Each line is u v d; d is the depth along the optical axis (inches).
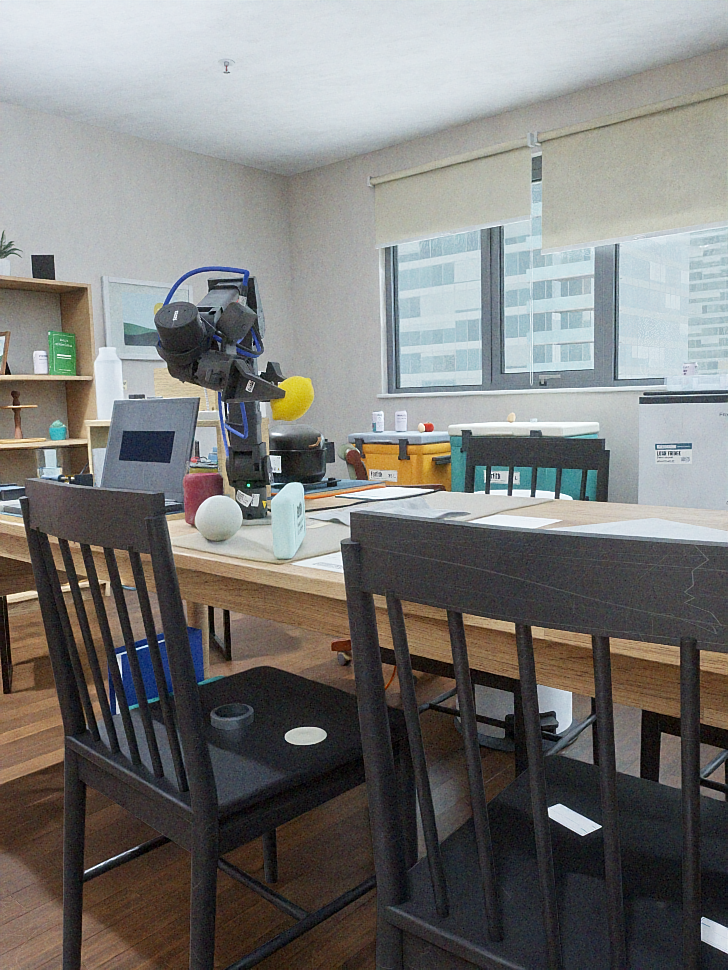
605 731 25.05
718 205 142.36
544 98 161.57
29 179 160.57
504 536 25.53
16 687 111.96
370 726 31.64
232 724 51.47
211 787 41.21
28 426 161.61
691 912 24.89
